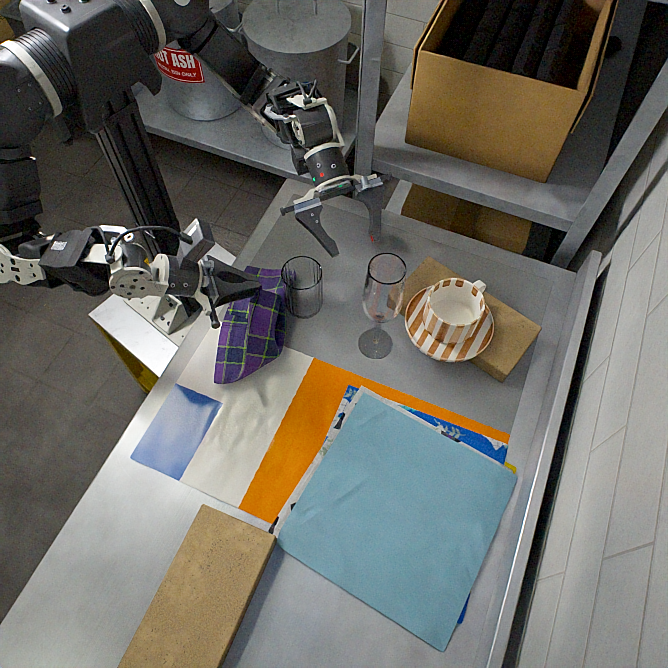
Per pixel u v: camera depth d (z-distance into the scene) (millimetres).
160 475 833
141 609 746
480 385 910
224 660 714
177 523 800
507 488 826
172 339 1360
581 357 922
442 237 1060
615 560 519
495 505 813
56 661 715
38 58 738
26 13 754
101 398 1801
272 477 832
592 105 1128
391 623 741
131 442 857
